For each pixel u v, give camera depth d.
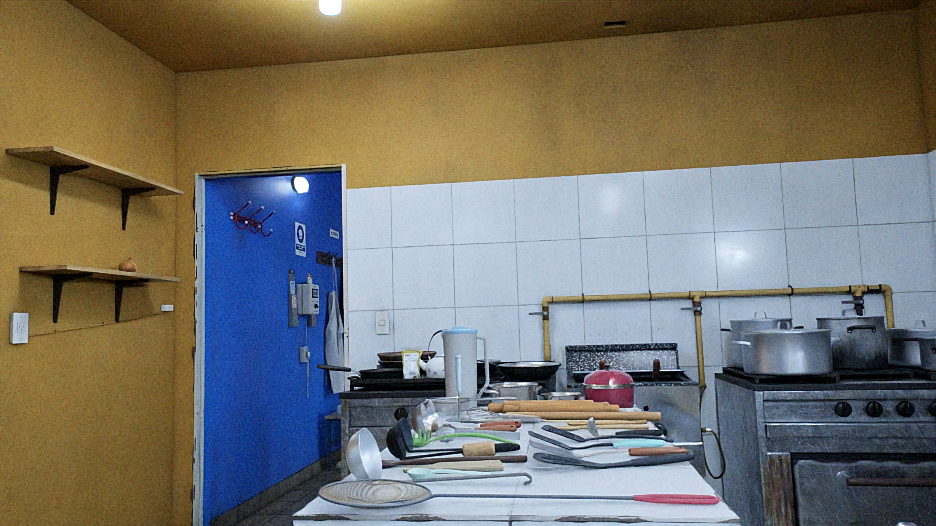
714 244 3.374
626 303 3.407
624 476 1.268
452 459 1.412
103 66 3.234
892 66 3.340
